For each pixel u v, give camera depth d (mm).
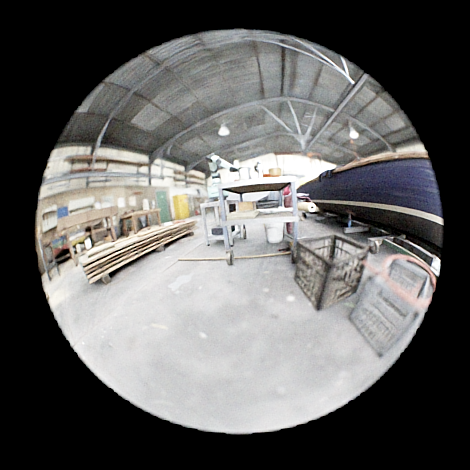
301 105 3680
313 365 206
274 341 383
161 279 950
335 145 6258
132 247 1203
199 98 2882
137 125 2703
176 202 7694
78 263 1012
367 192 695
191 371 235
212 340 415
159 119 3154
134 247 1283
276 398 105
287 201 1578
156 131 3857
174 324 490
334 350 229
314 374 162
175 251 1697
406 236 543
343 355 179
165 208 7071
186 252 1625
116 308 473
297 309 543
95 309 346
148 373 149
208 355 330
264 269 1029
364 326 246
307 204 1307
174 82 1512
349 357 150
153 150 5183
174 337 404
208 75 1701
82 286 492
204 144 7084
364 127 2465
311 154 4904
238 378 220
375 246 742
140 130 3120
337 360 173
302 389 113
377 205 641
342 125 3794
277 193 8573
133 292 708
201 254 1514
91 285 593
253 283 855
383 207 571
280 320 498
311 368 196
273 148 10674
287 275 886
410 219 269
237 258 1270
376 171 482
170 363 250
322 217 2351
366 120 2007
